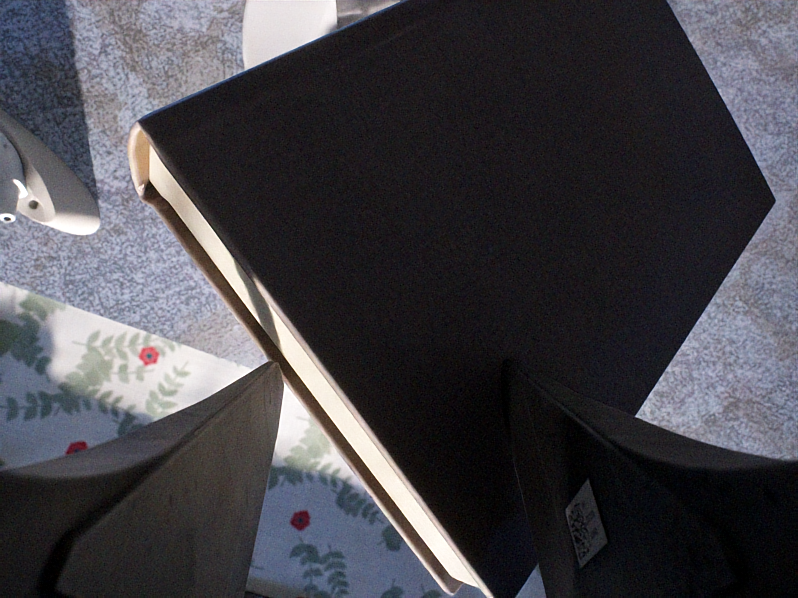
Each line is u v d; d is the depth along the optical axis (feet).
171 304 1.378
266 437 0.427
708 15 1.595
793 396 1.652
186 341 1.385
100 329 1.356
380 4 1.277
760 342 1.633
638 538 0.236
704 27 1.593
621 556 0.254
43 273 1.332
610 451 0.260
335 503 1.449
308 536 1.439
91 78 1.344
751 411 1.631
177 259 1.379
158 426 0.297
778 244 1.638
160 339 1.378
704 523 0.189
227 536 0.341
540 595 1.539
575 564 0.316
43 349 1.337
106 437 1.361
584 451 0.292
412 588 1.483
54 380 1.341
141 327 1.368
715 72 1.600
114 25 1.350
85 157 1.344
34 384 1.334
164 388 1.380
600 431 0.279
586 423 0.296
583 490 0.294
